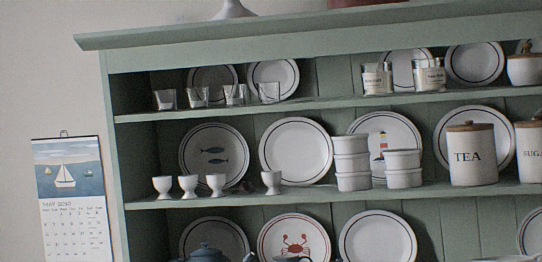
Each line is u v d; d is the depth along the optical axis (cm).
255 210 350.0
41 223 378.7
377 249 337.5
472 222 328.9
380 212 335.8
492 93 301.2
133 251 341.7
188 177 333.9
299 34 316.2
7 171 380.9
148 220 350.5
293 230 345.9
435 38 304.2
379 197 313.7
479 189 304.7
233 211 352.4
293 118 341.6
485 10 297.8
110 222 370.5
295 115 343.0
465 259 330.6
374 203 337.7
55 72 371.7
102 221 370.8
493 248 327.7
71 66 369.6
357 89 336.1
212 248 341.3
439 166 330.5
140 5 359.8
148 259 348.9
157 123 357.8
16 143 378.8
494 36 299.2
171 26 323.2
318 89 340.3
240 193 337.9
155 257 352.6
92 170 370.3
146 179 351.1
